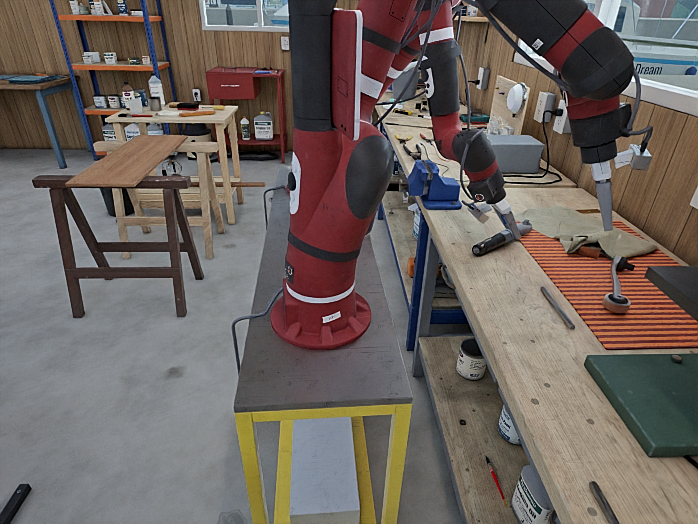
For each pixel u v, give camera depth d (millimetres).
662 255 1212
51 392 1897
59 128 4902
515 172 1796
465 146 1107
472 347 1663
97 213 3510
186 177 2203
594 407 743
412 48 1331
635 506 594
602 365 792
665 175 1262
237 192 3678
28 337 2203
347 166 719
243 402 709
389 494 860
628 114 789
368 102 869
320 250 754
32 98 4732
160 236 3187
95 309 2415
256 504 839
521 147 1743
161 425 1761
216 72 4237
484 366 1659
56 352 2113
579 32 618
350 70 573
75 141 4981
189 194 3275
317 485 1218
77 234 3187
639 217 1369
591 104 757
